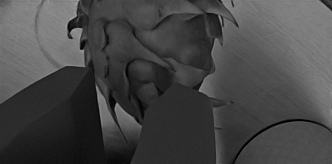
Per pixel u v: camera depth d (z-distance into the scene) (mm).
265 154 291
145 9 172
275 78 287
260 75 285
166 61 162
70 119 122
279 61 279
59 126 117
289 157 275
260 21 264
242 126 309
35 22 263
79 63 279
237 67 282
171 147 98
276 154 284
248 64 280
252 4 257
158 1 171
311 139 286
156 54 161
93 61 201
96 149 154
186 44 180
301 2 257
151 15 172
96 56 185
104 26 179
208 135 105
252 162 298
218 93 293
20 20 262
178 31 177
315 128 300
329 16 262
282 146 286
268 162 284
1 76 284
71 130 124
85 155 139
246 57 278
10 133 99
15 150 100
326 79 288
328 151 277
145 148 96
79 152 132
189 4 164
